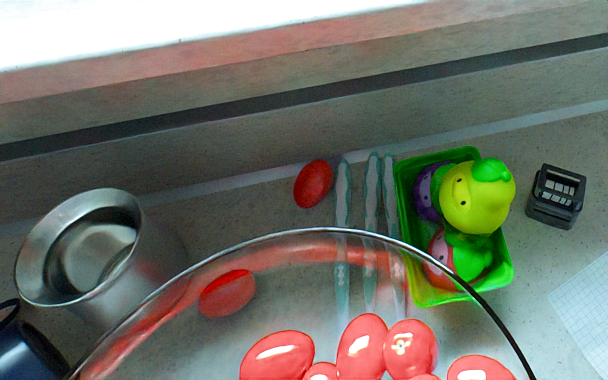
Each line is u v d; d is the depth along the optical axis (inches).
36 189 15.87
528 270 16.21
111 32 10.80
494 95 18.14
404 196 16.43
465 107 18.28
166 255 14.65
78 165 15.48
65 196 16.52
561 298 15.64
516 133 19.58
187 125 15.27
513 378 10.42
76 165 15.46
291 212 17.45
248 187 18.06
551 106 19.72
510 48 16.45
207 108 15.68
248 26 10.96
